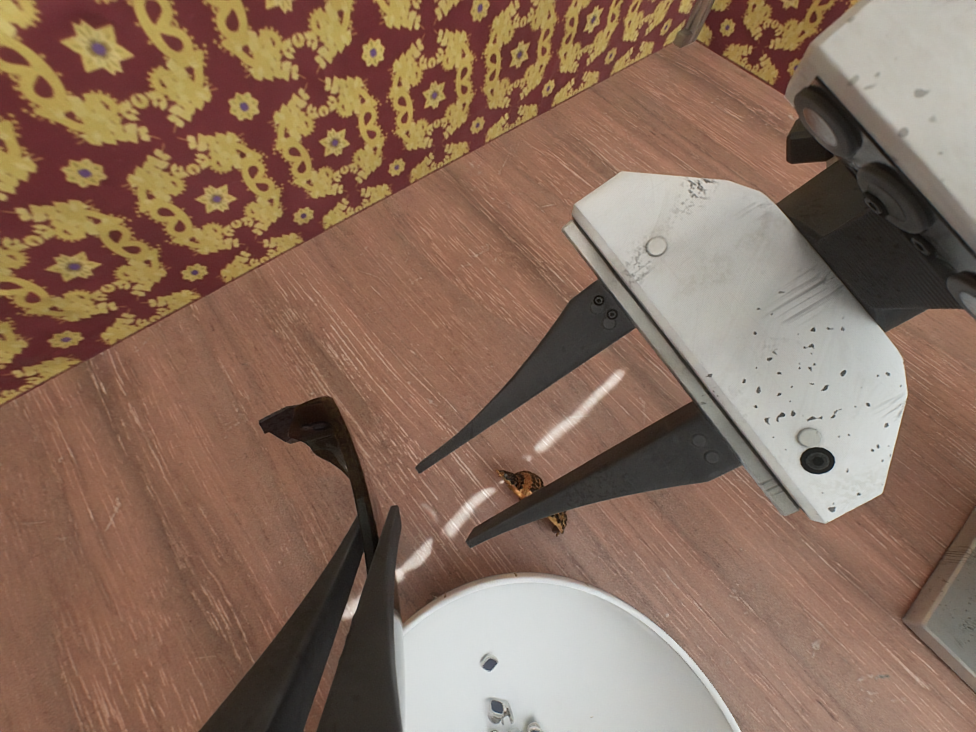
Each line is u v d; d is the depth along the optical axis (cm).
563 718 28.5
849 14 5.8
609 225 12.3
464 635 27.8
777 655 31.6
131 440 37.1
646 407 39.8
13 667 30.1
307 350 41.3
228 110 31.9
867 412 10.7
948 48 5.4
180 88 29.0
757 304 11.2
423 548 34.1
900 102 5.8
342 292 44.3
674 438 13.1
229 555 33.5
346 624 31.7
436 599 23.2
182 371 40.0
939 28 5.4
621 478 14.0
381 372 40.5
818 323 10.8
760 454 11.9
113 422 37.8
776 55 58.8
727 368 11.7
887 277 9.0
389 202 49.9
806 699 30.5
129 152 29.8
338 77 35.5
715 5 61.1
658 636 23.3
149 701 29.4
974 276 6.4
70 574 32.6
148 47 26.3
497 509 35.5
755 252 11.0
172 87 28.6
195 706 29.4
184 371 40.0
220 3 27.0
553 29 47.2
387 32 35.3
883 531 35.6
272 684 9.7
